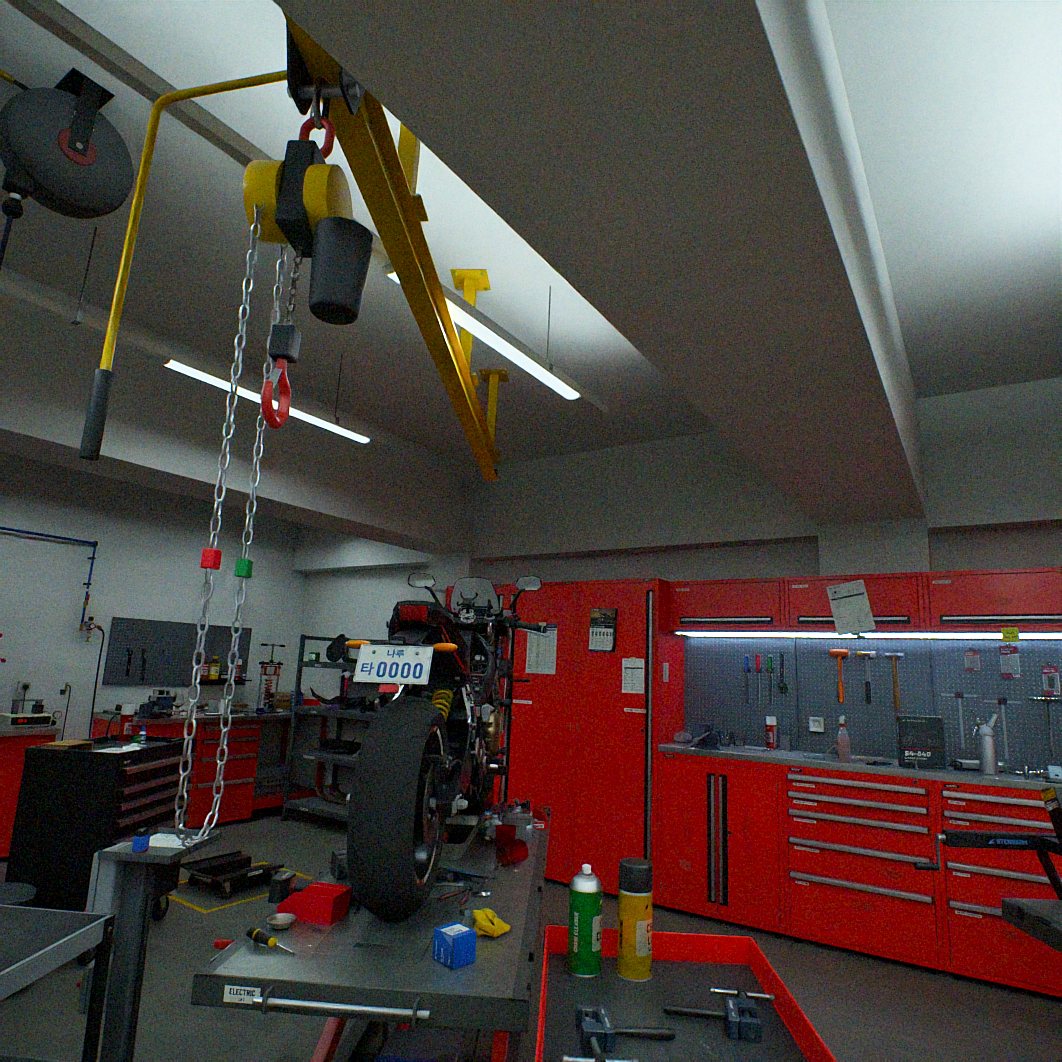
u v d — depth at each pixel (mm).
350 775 6245
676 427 4671
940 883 3268
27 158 1838
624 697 4378
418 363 3838
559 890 4310
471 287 2932
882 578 3845
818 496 3509
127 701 5537
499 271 2903
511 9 962
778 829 3730
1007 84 1864
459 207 2501
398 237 1714
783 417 2459
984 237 2525
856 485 3279
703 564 4755
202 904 3770
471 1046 2487
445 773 2029
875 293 2169
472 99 1124
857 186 1963
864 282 1890
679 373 2135
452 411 4552
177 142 2223
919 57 1799
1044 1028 2735
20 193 1850
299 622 7031
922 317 3111
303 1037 2490
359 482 4712
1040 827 3075
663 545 4748
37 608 5044
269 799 5864
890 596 3804
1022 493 3629
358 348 3681
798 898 3600
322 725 6422
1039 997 3013
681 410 4363
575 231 1459
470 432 3149
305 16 984
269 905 3812
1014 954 3058
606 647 4516
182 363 2925
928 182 2259
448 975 1576
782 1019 1096
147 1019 2549
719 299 1701
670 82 1073
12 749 4366
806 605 4046
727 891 3821
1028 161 2140
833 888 3519
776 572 4465
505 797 4747
